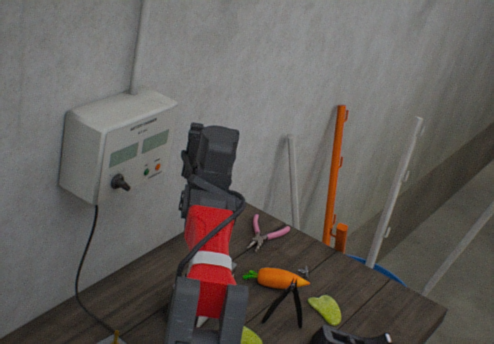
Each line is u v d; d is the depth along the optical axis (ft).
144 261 5.947
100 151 4.531
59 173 4.792
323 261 6.417
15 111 4.264
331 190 8.048
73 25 4.344
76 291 5.226
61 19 4.250
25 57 4.155
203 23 5.357
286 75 6.700
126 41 4.772
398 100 9.370
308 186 8.200
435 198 13.038
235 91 6.108
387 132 9.547
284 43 6.426
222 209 3.960
